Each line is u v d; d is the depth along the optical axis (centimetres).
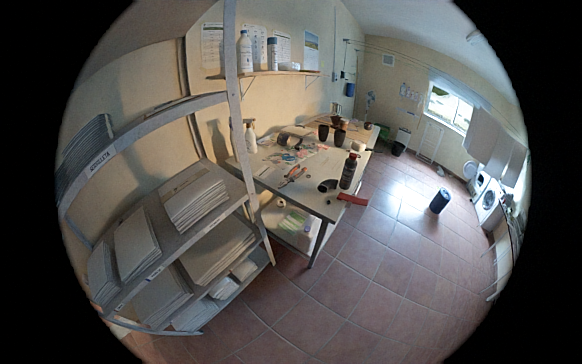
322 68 135.5
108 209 28.6
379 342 47.0
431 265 90.5
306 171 76.9
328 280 101.8
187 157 66.3
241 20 46.9
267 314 78.5
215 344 47.7
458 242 97.3
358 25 160.1
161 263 27.3
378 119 314.3
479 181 133.6
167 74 37.5
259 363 40.5
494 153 60.0
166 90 41.4
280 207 139.8
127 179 38.3
